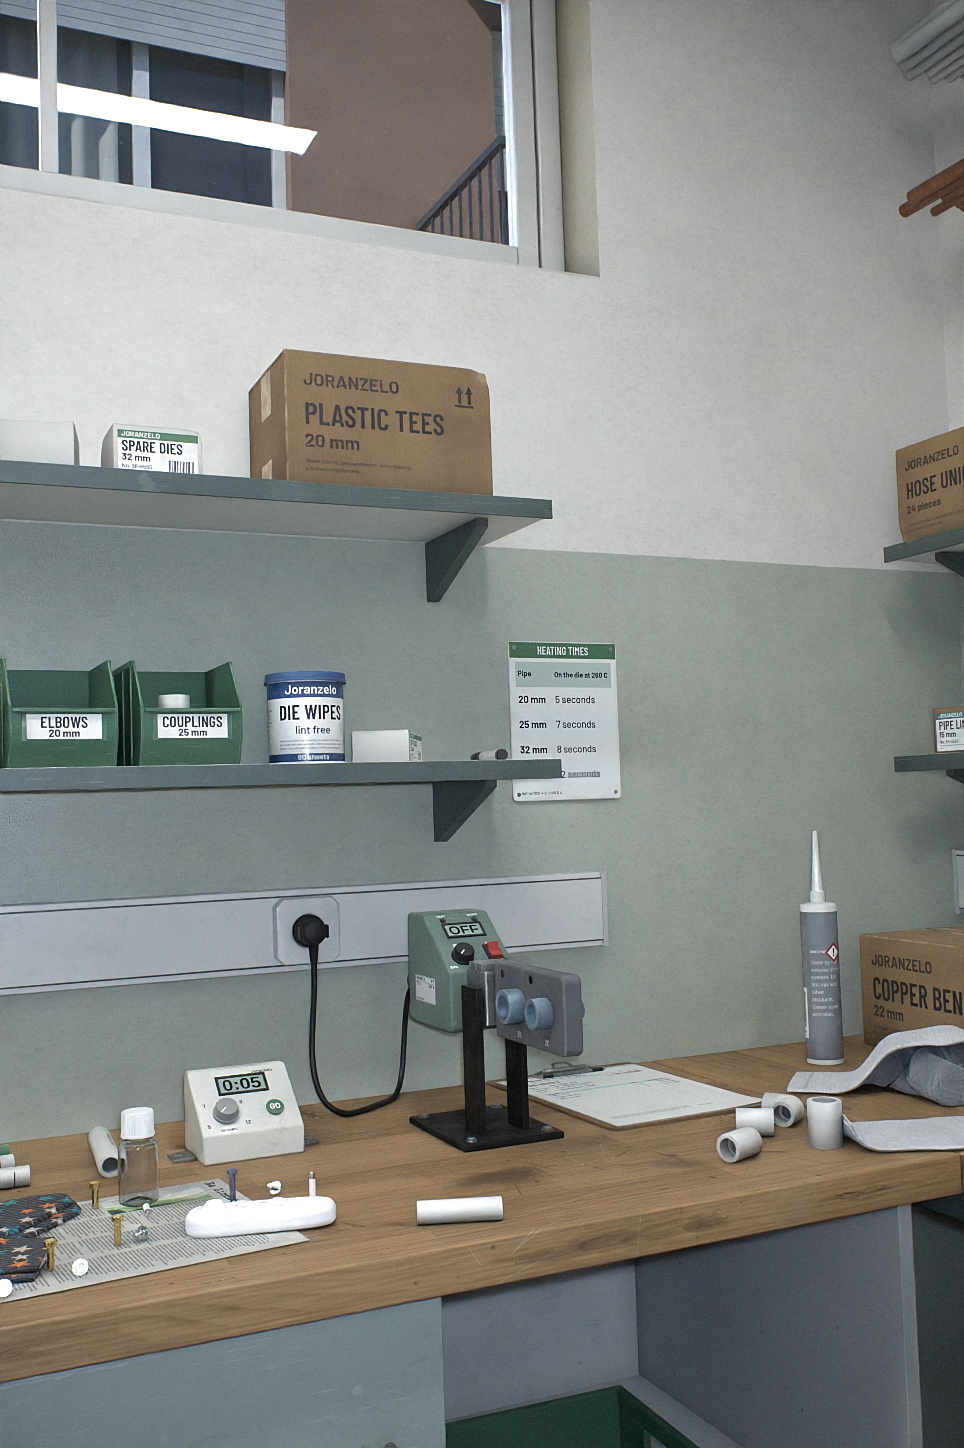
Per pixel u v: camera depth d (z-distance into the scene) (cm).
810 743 206.6
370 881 175.6
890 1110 156.2
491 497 163.8
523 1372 176.7
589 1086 172.3
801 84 214.5
